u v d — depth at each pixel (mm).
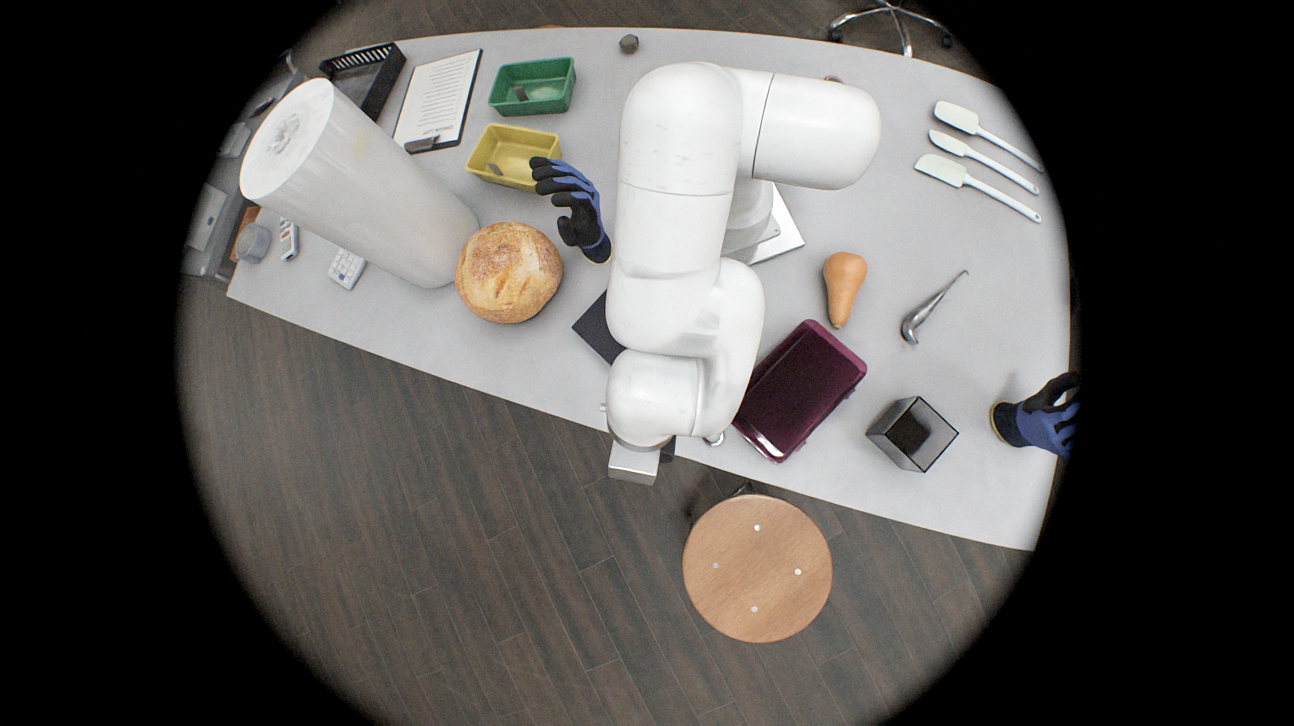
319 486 1735
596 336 702
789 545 832
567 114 844
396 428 1698
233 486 1879
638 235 255
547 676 1353
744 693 1207
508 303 681
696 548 871
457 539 1535
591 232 639
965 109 638
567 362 725
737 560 850
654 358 345
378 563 1589
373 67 1052
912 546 1193
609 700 1291
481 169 847
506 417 1594
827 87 255
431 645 1467
